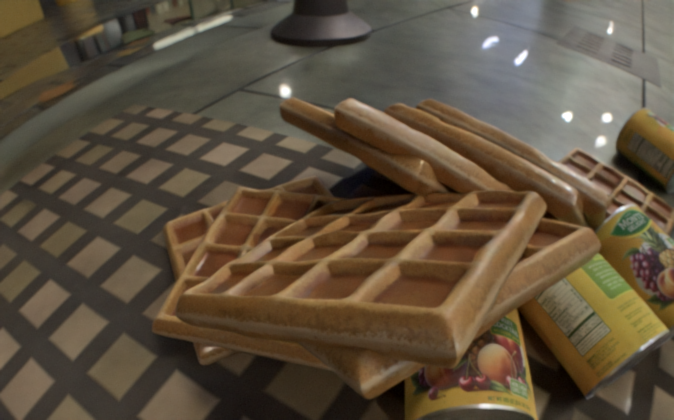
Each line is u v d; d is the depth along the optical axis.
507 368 0.190
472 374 0.188
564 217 0.208
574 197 0.196
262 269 0.201
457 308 0.121
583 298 0.224
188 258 0.311
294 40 0.604
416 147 0.215
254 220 0.304
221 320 0.186
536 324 0.263
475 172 0.220
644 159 0.400
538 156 0.224
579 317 0.226
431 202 0.239
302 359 0.249
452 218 0.196
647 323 0.205
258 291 0.193
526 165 0.211
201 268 0.285
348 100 0.207
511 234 0.160
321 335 0.149
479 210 0.191
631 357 0.204
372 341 0.135
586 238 0.177
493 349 0.194
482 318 0.130
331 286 0.172
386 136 0.214
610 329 0.213
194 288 0.211
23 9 1.115
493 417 0.190
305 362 0.250
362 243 0.200
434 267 0.149
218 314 0.186
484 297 0.132
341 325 0.142
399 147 0.218
